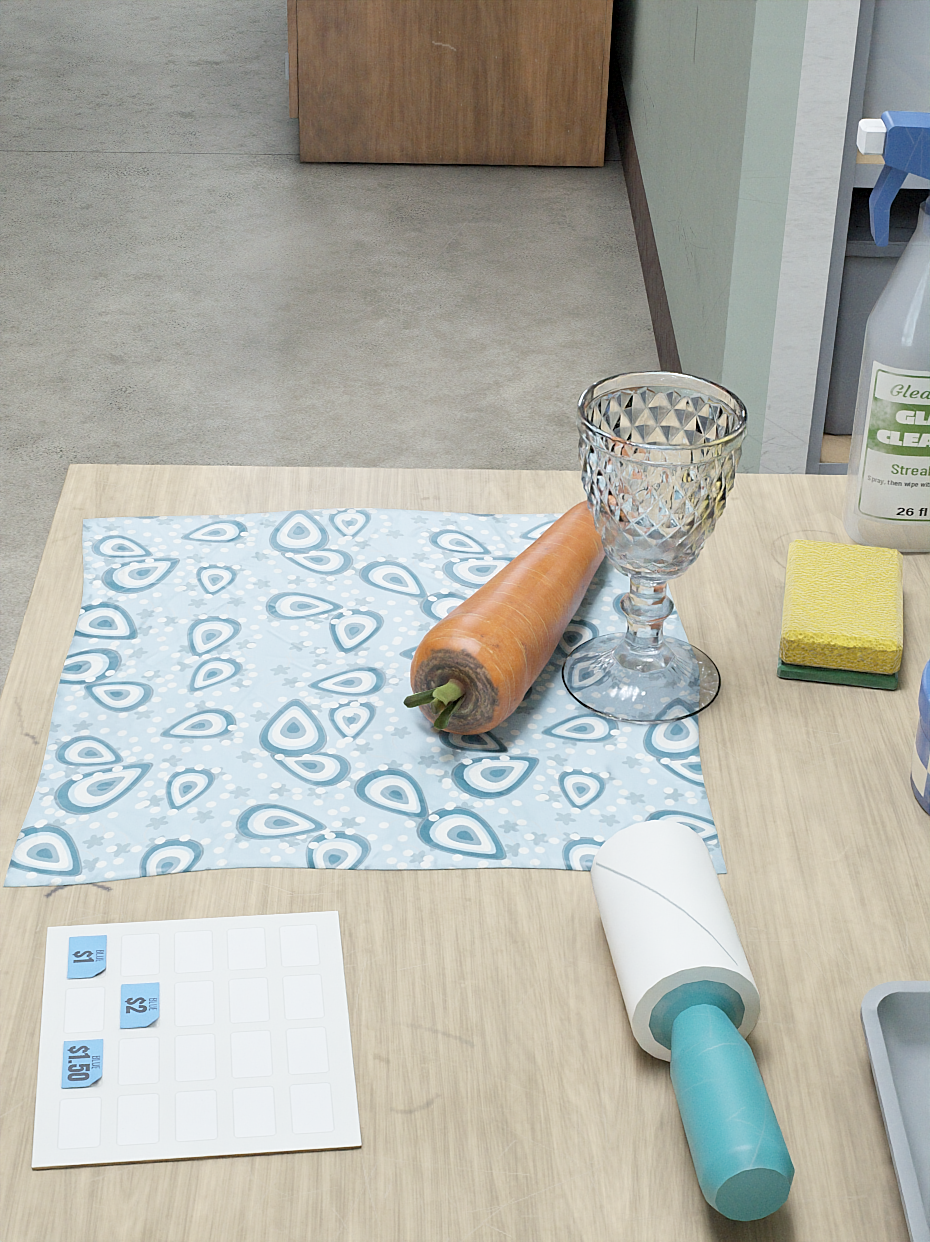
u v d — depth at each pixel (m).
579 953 0.999
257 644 1.206
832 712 1.164
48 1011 0.956
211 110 4.370
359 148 4.116
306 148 4.115
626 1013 0.967
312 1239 0.855
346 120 4.086
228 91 4.466
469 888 1.036
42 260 3.736
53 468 3.126
